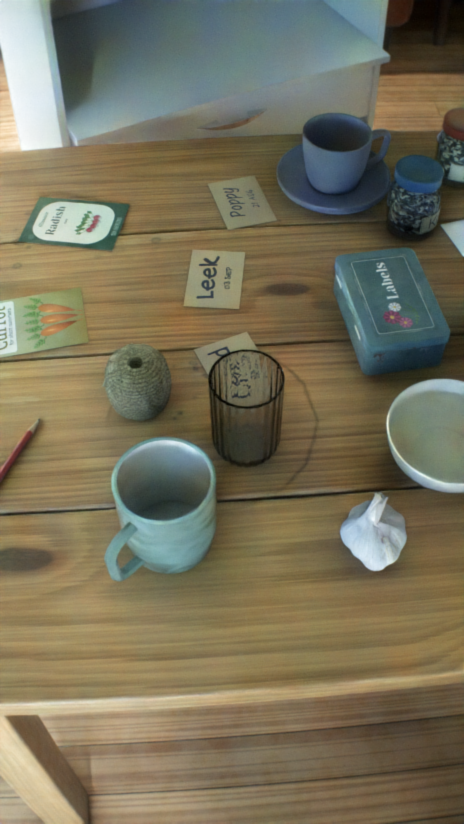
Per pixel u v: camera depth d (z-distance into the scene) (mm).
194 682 711
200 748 1396
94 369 908
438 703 1435
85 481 827
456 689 1449
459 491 784
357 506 769
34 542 789
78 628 739
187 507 803
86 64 1371
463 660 718
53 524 800
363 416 870
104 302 965
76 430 863
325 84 1424
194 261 1000
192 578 767
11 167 1114
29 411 877
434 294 971
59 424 867
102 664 720
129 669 717
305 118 1461
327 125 1054
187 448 740
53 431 862
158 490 796
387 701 1440
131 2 1498
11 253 1015
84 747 1396
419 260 1003
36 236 1029
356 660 721
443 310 956
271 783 1361
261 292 972
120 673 715
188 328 941
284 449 848
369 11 1384
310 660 721
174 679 712
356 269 922
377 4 1355
